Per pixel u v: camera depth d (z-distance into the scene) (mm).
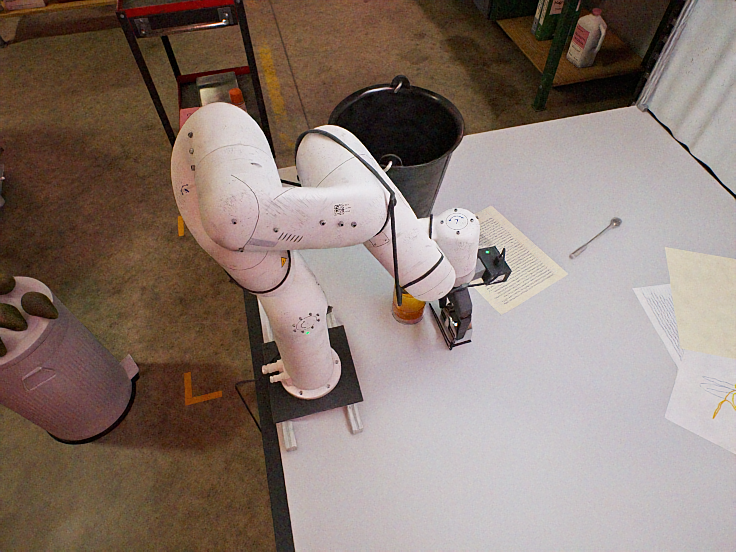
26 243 2251
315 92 2963
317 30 3417
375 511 851
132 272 2145
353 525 838
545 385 989
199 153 476
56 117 2831
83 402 1551
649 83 1482
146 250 2220
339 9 3602
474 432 933
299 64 3154
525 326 1073
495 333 1063
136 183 2489
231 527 1534
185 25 1753
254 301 1122
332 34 3382
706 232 1234
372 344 1049
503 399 972
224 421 1739
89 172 2542
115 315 2011
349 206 484
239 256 581
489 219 1266
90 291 2085
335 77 3059
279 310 718
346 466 897
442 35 3362
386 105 1197
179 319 1997
